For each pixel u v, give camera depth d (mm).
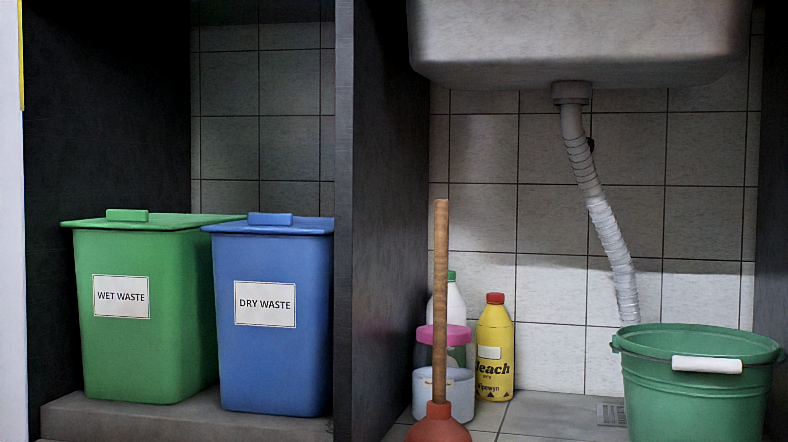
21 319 492
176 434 1309
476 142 1699
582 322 1667
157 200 1728
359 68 1195
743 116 1565
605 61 1148
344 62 1168
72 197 1446
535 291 1687
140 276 1356
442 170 1721
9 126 483
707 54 1110
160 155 1736
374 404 1329
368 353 1285
